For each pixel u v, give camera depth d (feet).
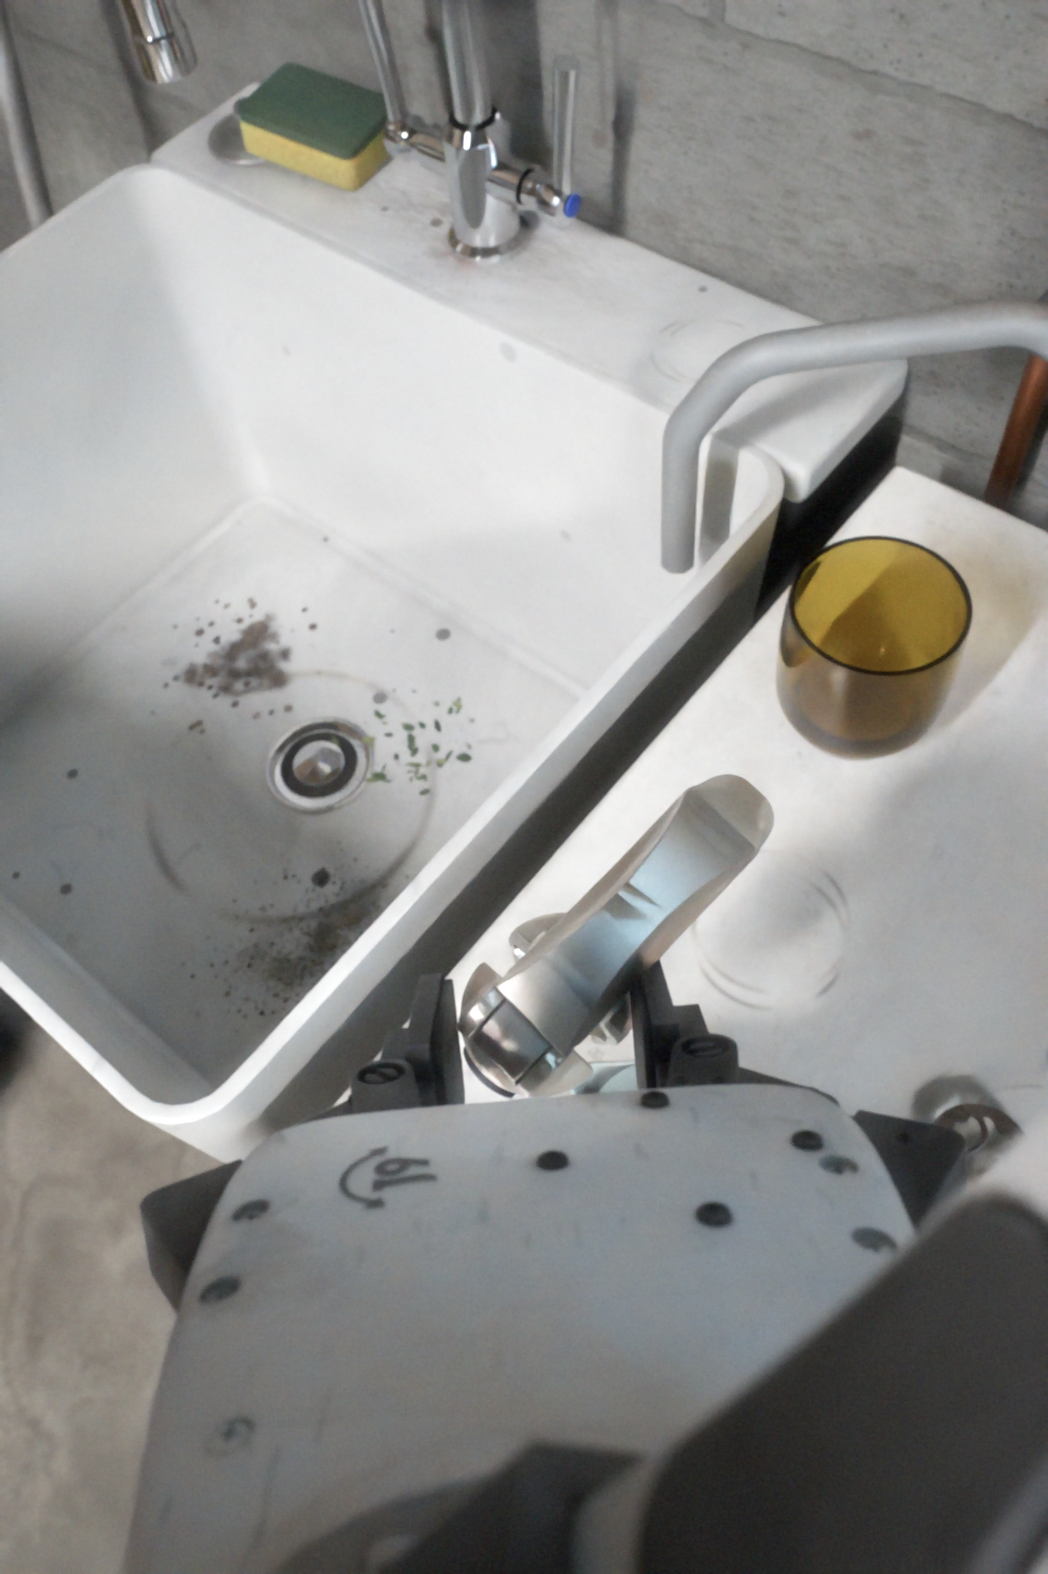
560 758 1.994
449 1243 0.510
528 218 2.651
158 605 3.524
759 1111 0.617
